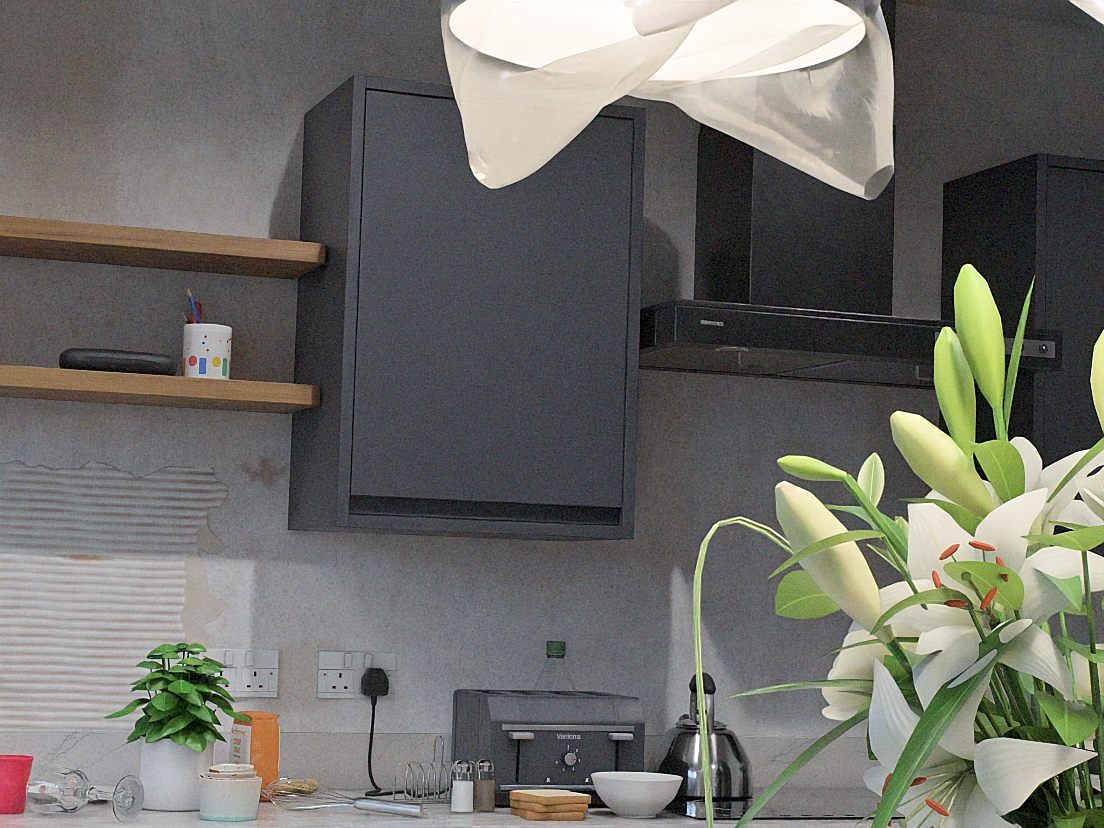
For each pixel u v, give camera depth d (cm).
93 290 384.9
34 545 378.5
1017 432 414.7
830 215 407.8
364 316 365.8
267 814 345.7
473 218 373.7
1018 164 420.0
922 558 132.7
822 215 407.2
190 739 345.6
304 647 394.0
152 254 372.2
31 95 383.4
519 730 368.7
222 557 389.9
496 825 340.0
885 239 411.5
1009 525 131.5
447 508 370.5
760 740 422.1
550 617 410.9
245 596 390.9
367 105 368.4
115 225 364.0
